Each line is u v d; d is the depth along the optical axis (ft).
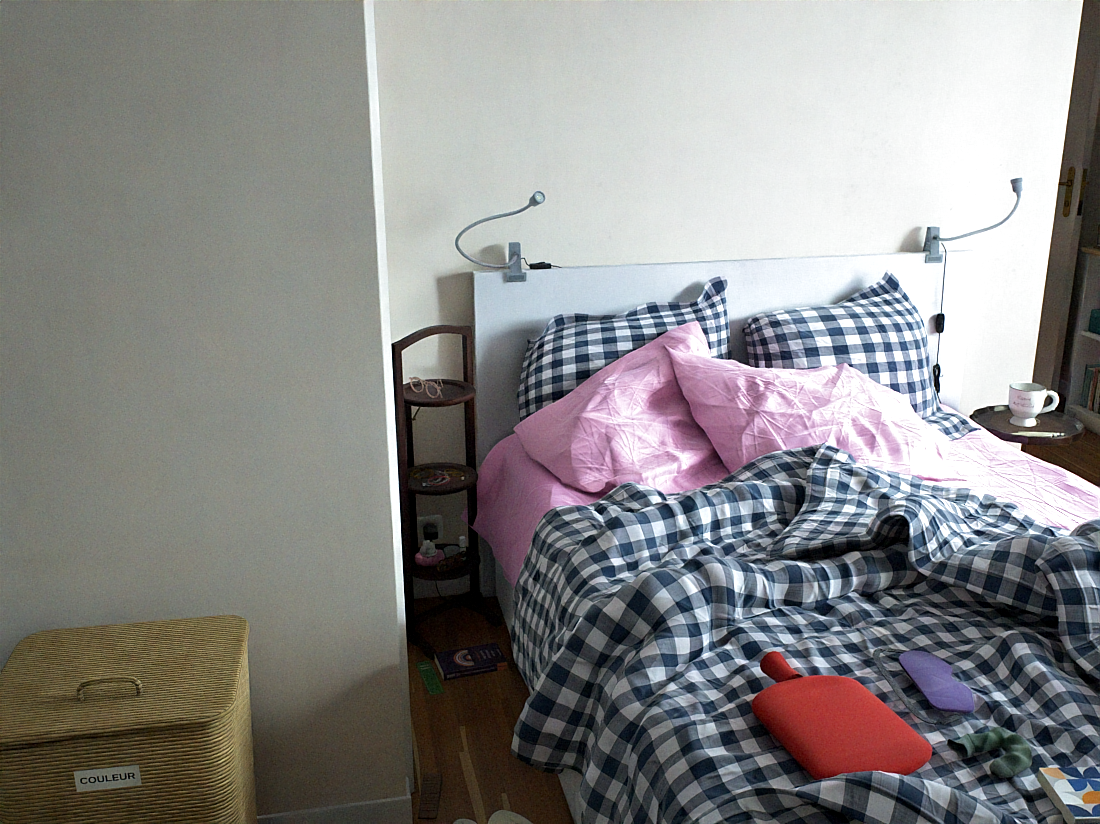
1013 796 5.162
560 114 9.996
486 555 10.980
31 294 6.276
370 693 7.503
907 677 6.141
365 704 7.521
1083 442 15.501
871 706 5.645
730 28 10.080
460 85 9.737
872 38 10.387
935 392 10.949
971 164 10.988
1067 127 15.679
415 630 10.515
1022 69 10.795
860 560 7.156
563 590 7.495
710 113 10.281
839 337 10.372
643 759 5.634
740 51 10.163
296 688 7.376
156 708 5.894
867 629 6.636
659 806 5.398
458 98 9.767
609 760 5.936
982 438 10.337
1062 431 10.954
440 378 10.514
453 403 9.492
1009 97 10.856
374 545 7.181
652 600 6.485
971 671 6.215
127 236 6.289
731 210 10.611
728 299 10.690
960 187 11.039
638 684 6.090
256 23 6.093
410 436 10.188
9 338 6.323
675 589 6.542
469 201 10.062
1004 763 5.318
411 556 9.952
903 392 10.451
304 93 6.255
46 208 6.156
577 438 9.314
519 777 8.371
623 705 6.020
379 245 6.907
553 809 8.015
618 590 6.627
